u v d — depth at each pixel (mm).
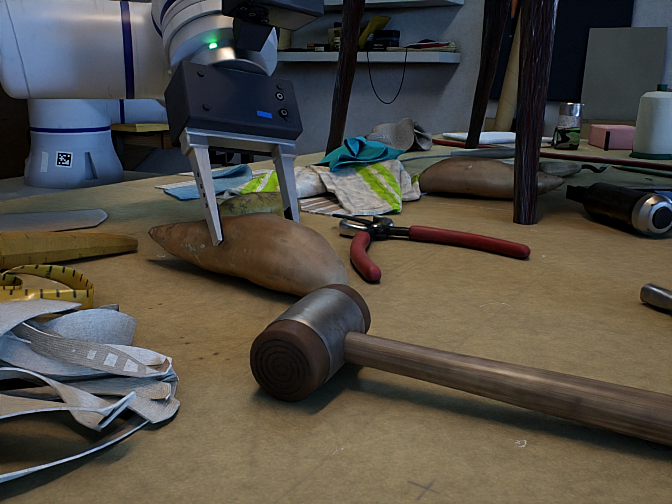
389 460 282
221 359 378
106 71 656
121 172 1412
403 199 856
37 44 627
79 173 1323
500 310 466
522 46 714
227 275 535
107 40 646
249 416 316
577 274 555
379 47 3568
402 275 543
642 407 287
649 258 609
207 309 457
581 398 296
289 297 485
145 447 288
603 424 294
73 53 639
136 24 656
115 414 286
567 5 3076
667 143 1357
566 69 3138
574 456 287
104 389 323
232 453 285
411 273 549
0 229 666
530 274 552
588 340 415
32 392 319
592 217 785
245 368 367
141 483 263
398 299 485
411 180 936
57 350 329
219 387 344
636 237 689
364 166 885
